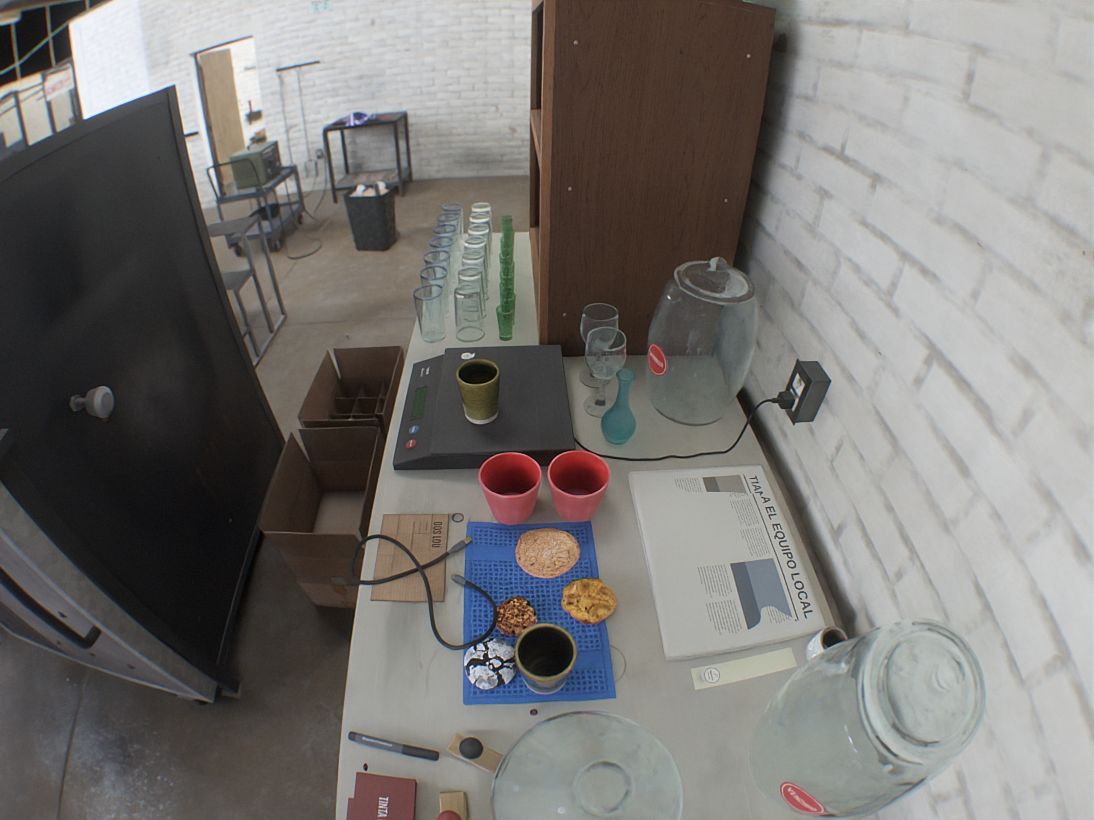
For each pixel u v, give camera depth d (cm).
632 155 94.6
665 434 107.4
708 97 86.7
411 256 377.2
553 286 113.7
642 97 86.6
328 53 423.9
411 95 471.9
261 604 159.1
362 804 49.0
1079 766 22.1
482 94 480.3
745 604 75.6
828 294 86.3
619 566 82.8
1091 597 28.9
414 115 487.2
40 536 63.3
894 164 61.3
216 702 126.3
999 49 34.9
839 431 84.3
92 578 77.3
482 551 83.9
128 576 91.4
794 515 100.5
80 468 79.3
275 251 393.9
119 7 309.4
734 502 92.1
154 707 117.7
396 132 443.1
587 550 84.9
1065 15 22.8
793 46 81.8
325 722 129.5
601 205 101.6
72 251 74.9
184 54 380.4
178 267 121.0
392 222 380.6
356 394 210.5
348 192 363.6
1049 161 33.3
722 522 88.3
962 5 37.4
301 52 417.1
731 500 92.5
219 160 494.0
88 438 83.0
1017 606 39.8
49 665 113.0
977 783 36.8
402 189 484.1
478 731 60.5
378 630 71.5
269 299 329.0
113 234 89.3
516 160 535.1
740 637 71.1
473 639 71.4
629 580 80.7
